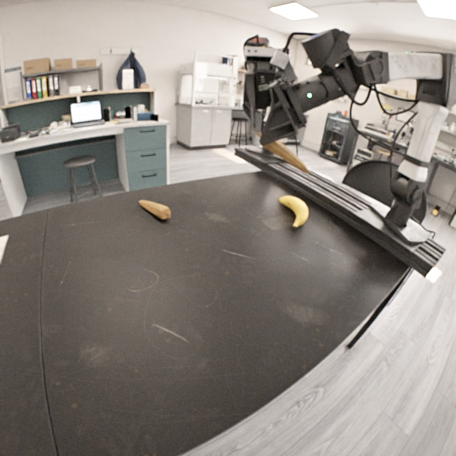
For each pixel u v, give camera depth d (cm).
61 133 158.9
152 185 231.5
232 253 48.6
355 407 76.4
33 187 212.6
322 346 30.8
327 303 38.1
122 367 26.2
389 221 55.4
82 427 18.7
